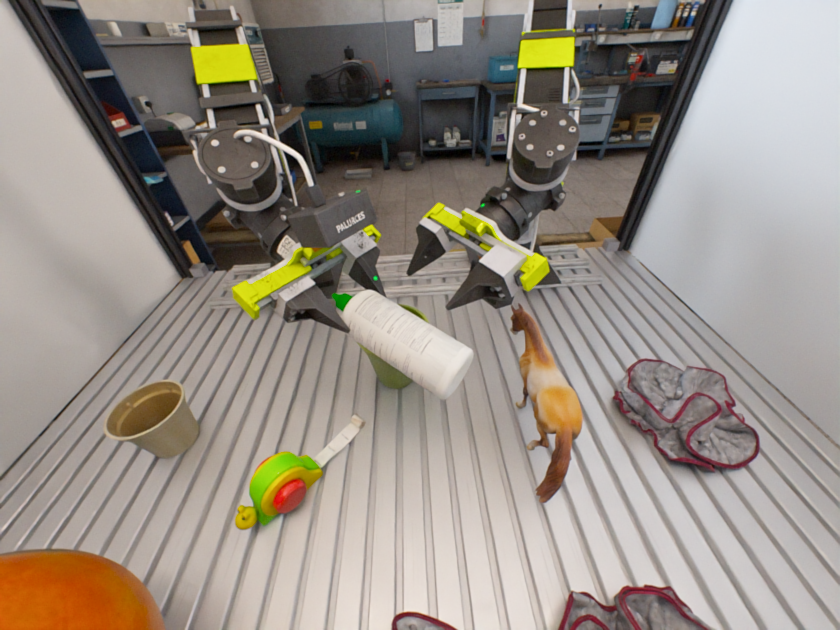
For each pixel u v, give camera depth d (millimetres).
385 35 3902
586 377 563
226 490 436
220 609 343
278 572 365
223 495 431
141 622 242
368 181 4024
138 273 715
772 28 493
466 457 456
